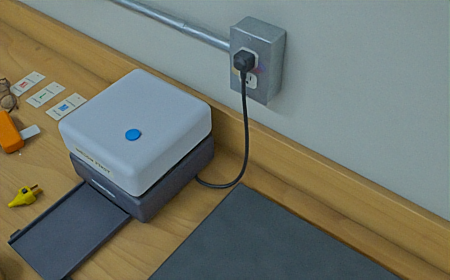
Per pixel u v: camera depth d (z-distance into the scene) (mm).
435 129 540
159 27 782
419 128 555
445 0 436
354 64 561
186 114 709
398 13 479
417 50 491
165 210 756
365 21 512
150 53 852
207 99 809
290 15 579
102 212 743
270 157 777
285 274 627
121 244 710
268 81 623
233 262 642
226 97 782
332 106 631
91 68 1021
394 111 565
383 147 615
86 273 673
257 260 644
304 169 735
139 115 708
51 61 1070
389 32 501
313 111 662
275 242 665
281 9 582
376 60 536
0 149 862
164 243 710
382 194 652
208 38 679
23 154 852
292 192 780
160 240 714
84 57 1009
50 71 1041
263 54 595
